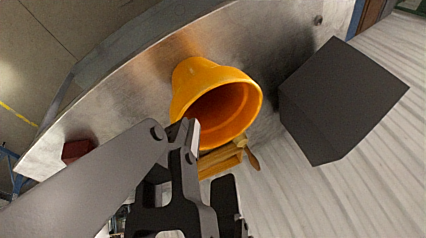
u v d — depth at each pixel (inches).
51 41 31.18
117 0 29.57
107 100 10.99
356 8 15.70
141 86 10.90
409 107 10.29
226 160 25.11
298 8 7.96
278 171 23.69
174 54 9.63
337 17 8.51
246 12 8.11
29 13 23.47
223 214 3.34
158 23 30.98
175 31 8.47
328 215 14.55
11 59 29.11
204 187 29.39
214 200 3.93
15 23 23.30
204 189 29.13
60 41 32.21
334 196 15.45
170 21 31.20
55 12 26.34
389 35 16.76
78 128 12.23
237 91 9.21
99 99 10.72
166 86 11.46
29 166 14.39
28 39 27.91
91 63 33.73
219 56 10.46
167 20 30.88
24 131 49.28
